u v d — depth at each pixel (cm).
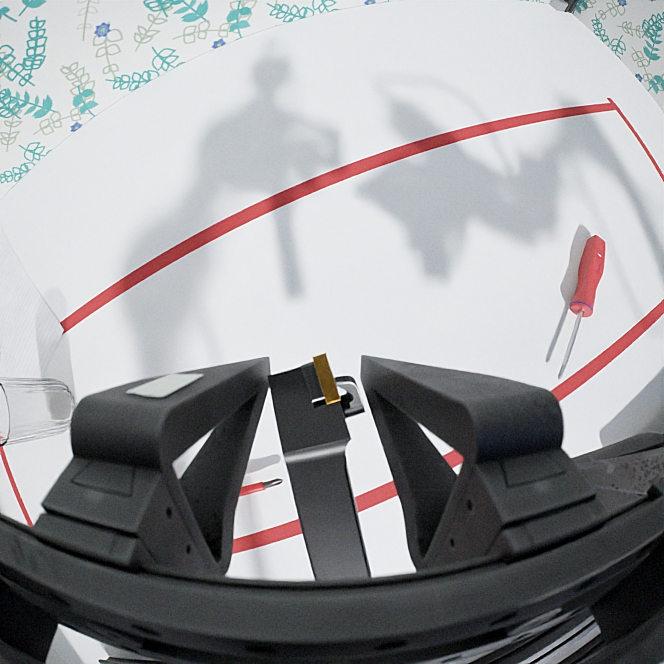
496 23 34.0
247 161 31.0
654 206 29.7
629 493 6.7
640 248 29.0
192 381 6.9
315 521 9.7
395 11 34.2
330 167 30.6
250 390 9.5
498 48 33.0
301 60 32.8
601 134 31.1
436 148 30.7
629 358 27.6
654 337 27.7
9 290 30.4
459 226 29.6
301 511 9.8
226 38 33.0
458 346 28.3
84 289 30.0
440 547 5.7
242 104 32.1
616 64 33.5
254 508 27.1
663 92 29.3
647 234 29.2
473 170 30.3
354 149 30.9
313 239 29.8
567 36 34.1
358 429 27.7
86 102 30.1
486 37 33.4
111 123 32.8
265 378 11.4
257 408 10.4
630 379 27.3
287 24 34.1
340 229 29.8
